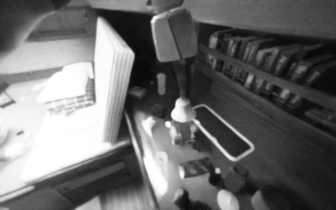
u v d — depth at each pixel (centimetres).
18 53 190.0
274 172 58.5
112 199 124.0
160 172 59.9
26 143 121.9
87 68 199.2
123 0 80.8
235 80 68.0
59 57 209.8
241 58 62.0
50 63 210.1
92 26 208.2
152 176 58.6
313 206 49.6
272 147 67.9
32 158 97.3
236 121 82.6
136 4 72.3
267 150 66.7
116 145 104.9
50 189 98.3
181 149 68.7
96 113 132.5
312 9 22.1
